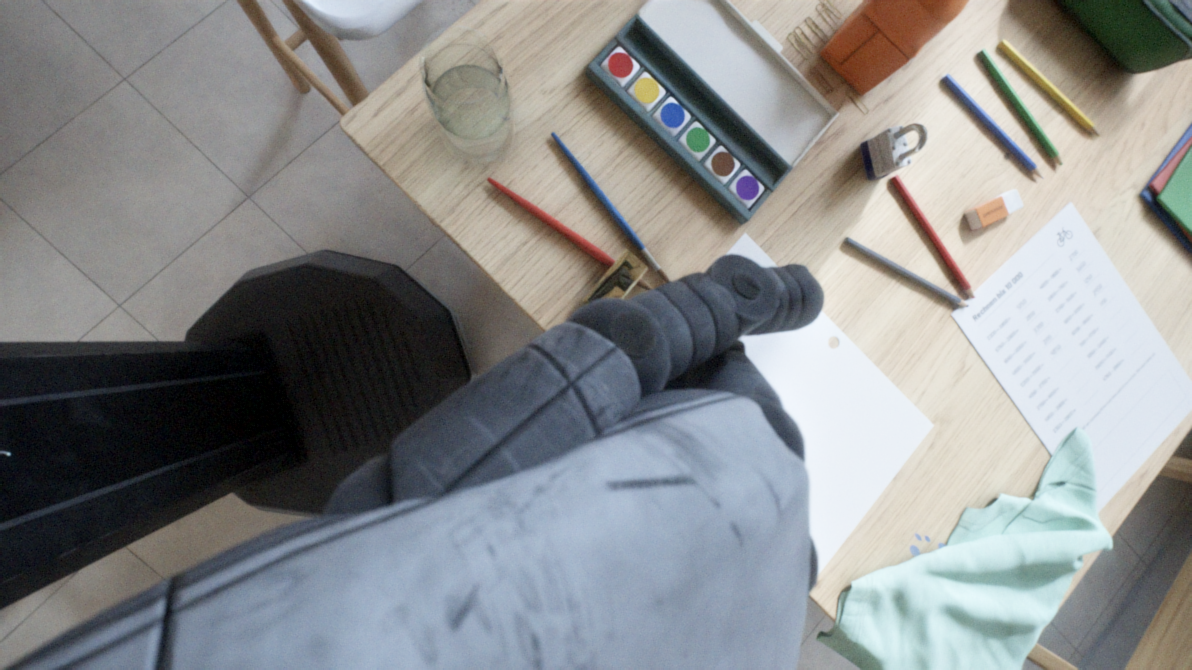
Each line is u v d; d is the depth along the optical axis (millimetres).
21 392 408
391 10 346
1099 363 466
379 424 817
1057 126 466
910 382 433
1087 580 1361
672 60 395
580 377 74
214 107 1022
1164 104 488
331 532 53
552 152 384
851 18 394
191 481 556
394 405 821
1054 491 450
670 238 399
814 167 422
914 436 431
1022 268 454
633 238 386
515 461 61
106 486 454
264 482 786
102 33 991
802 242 418
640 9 384
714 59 400
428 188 368
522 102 381
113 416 485
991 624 422
